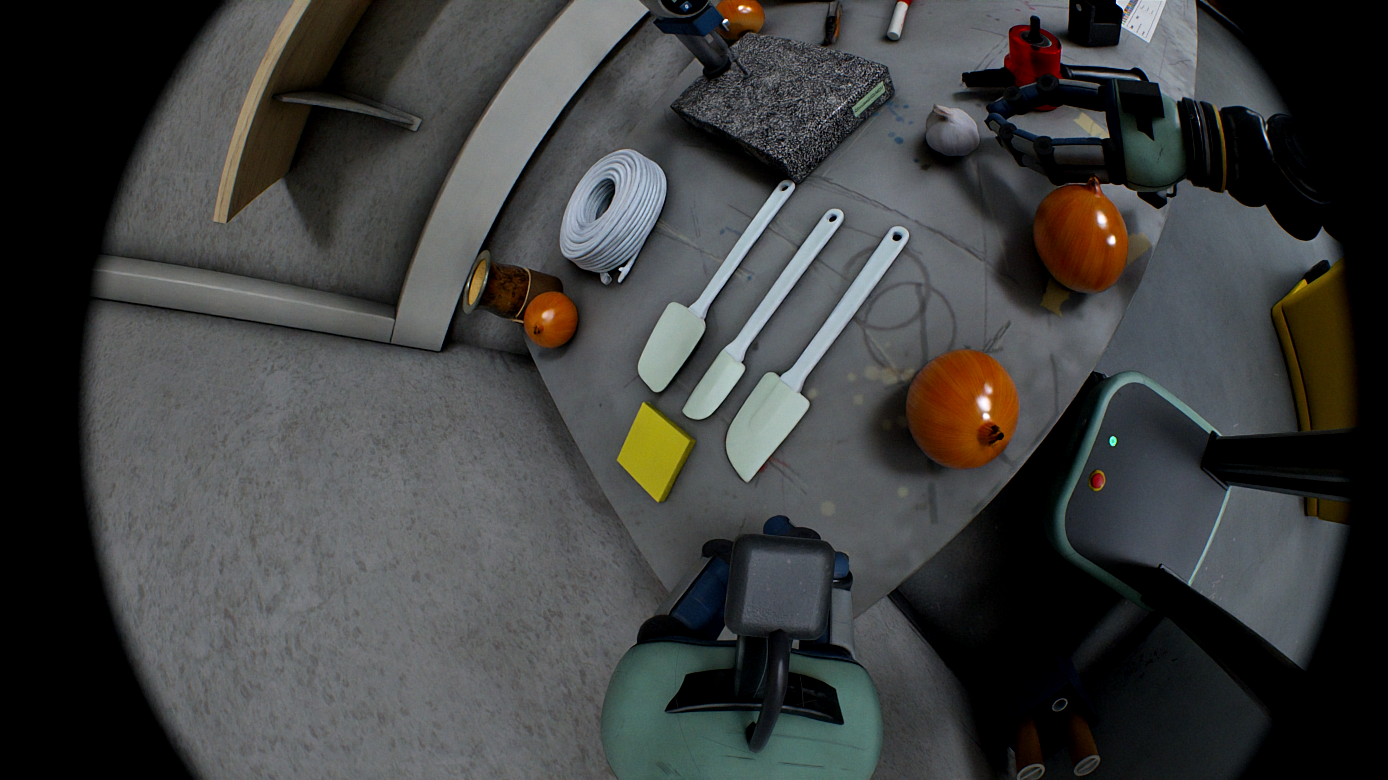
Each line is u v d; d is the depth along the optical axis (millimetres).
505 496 437
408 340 474
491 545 367
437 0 171
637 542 397
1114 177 113
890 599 924
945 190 246
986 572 849
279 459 203
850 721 75
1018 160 180
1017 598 778
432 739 160
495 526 391
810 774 57
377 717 138
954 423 180
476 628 277
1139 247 146
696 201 391
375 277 400
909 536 251
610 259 418
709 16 228
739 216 357
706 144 393
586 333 475
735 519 333
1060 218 146
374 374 392
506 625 304
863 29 280
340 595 188
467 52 265
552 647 319
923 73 247
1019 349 215
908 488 256
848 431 285
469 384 541
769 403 313
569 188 540
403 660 197
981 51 205
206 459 110
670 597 124
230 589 86
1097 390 570
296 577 158
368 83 198
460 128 347
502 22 258
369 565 234
